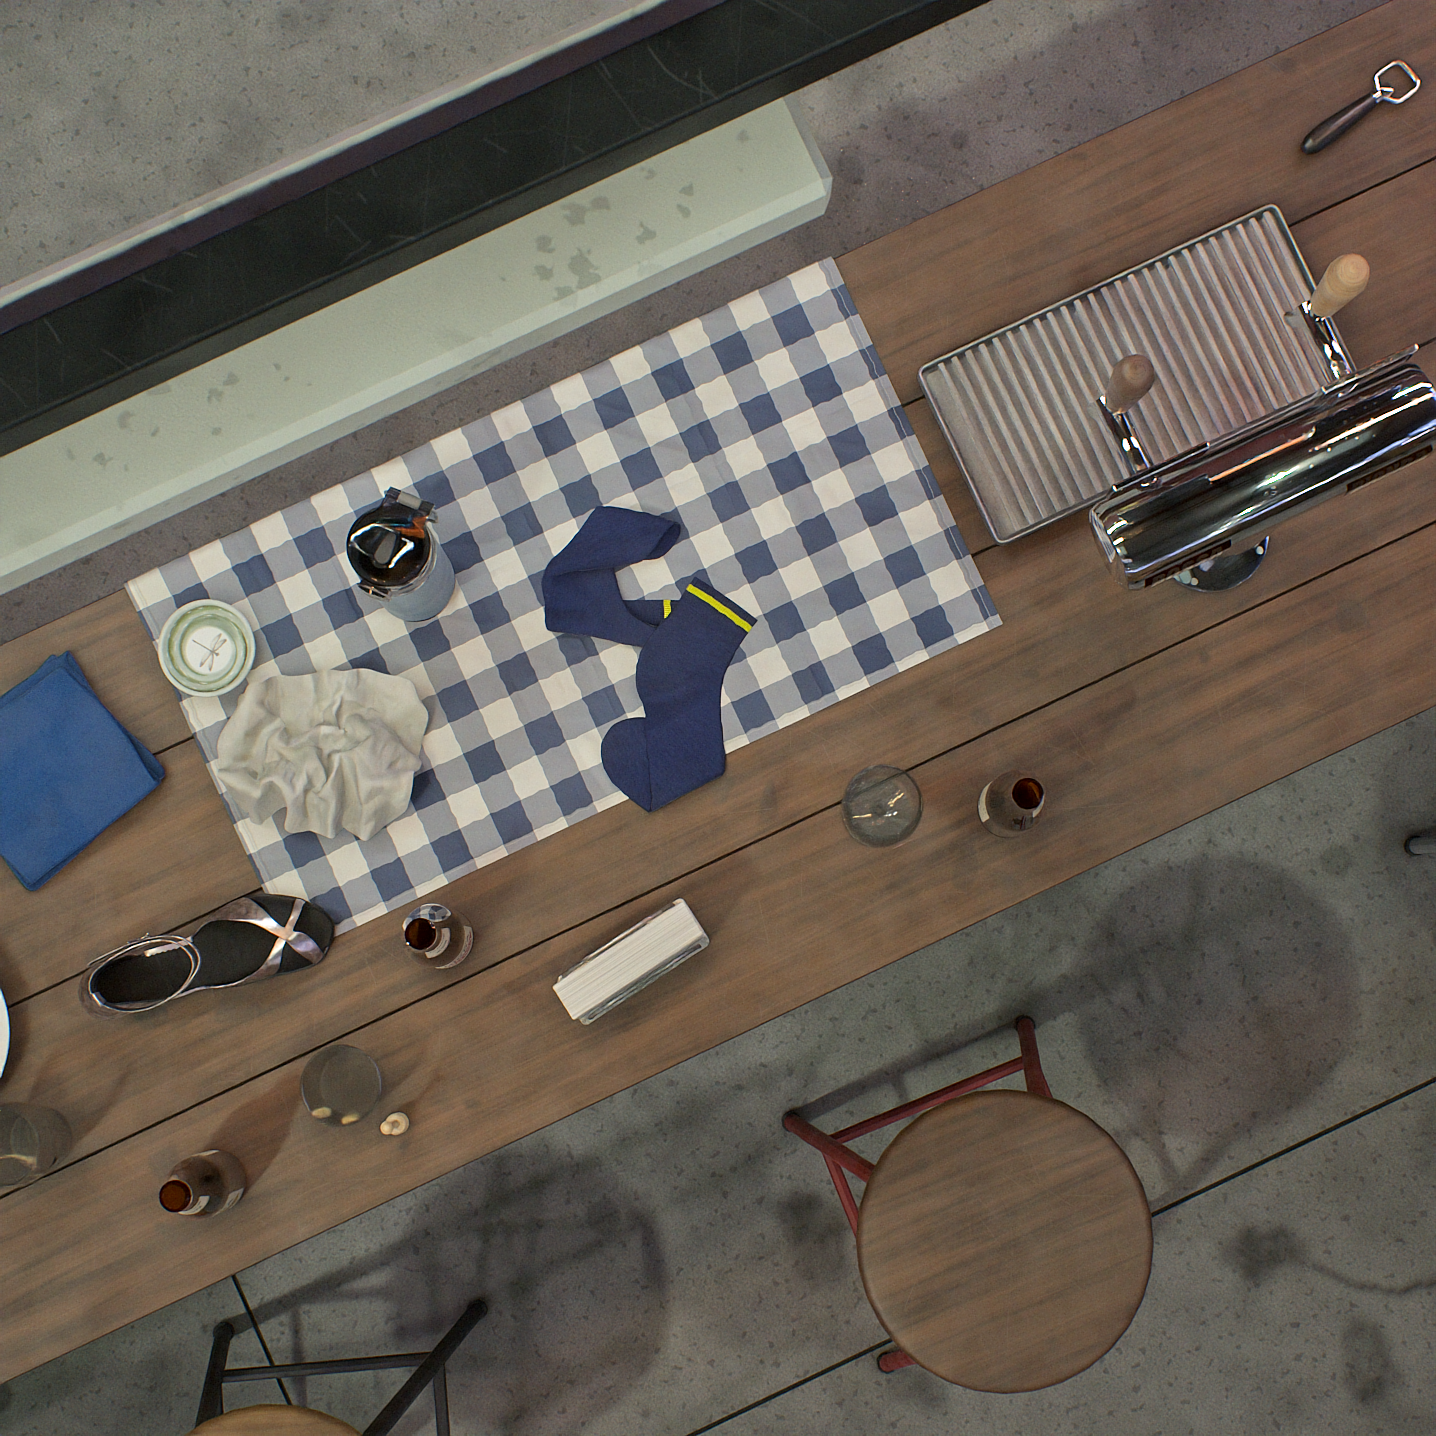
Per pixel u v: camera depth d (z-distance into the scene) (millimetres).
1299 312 2610
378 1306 3855
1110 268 2954
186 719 2915
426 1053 2888
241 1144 2881
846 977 2894
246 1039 2889
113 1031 2890
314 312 1300
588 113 1271
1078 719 2915
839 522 2931
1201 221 2957
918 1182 3135
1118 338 2943
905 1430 3841
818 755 2912
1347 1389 3845
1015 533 2926
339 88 3992
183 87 3993
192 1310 3855
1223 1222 3863
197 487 1333
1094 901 3899
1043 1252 3128
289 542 2929
